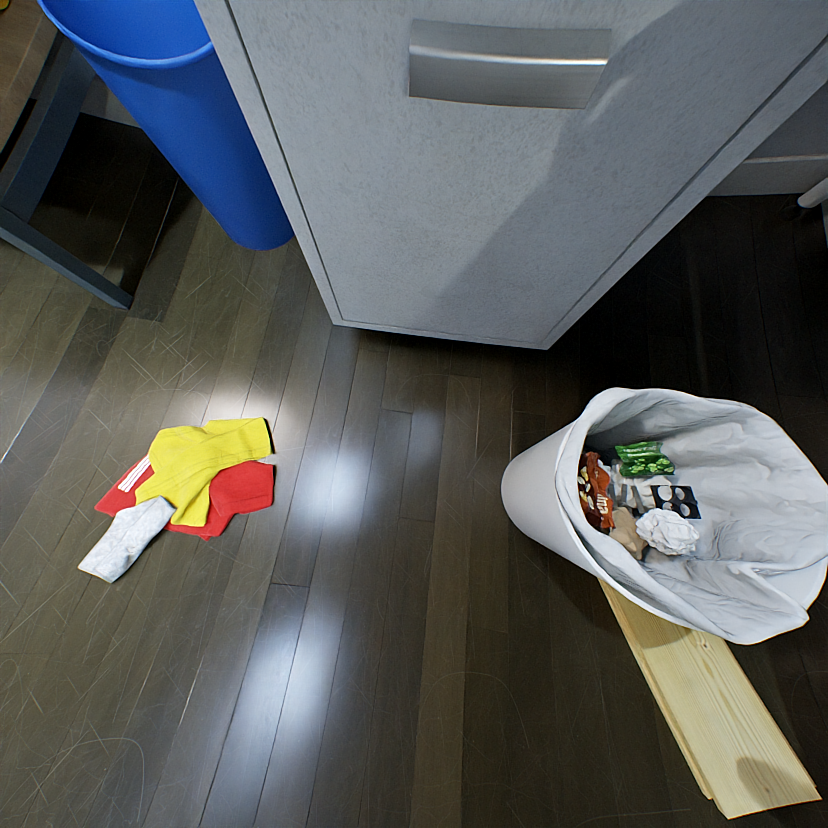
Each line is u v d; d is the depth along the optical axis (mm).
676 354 732
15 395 681
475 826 508
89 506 622
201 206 828
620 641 572
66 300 743
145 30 615
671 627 553
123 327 729
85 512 619
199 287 763
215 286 766
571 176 322
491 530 617
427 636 566
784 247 808
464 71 244
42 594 584
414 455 657
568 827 511
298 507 624
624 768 530
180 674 551
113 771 523
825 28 245
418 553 603
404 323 604
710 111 278
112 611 576
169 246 792
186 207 825
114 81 517
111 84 528
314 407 684
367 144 317
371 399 692
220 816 509
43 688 550
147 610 575
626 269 422
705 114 279
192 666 553
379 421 677
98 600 580
